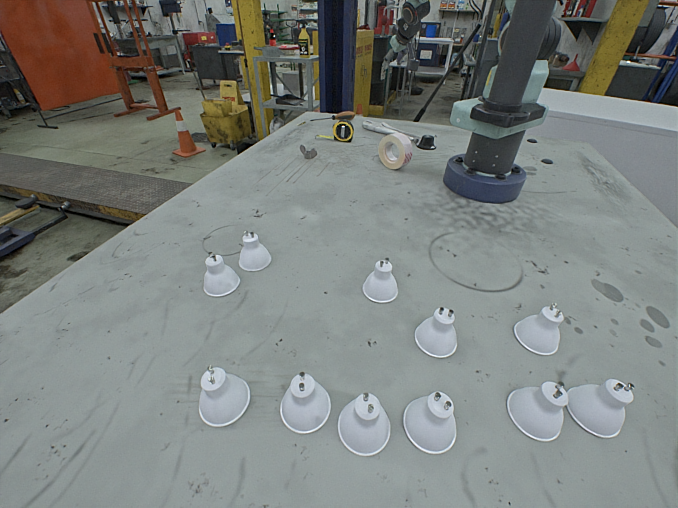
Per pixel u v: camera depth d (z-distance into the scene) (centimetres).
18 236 187.7
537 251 49.1
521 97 45.7
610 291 42.0
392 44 74.1
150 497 23.2
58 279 42.4
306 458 25.7
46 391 29.6
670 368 32.4
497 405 29.4
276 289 41.5
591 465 25.2
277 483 24.2
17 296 156.6
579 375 31.9
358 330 36.3
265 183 67.3
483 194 60.6
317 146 86.5
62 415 27.8
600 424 26.5
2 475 23.8
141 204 201.5
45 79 383.8
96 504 22.6
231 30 552.5
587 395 27.7
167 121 419.9
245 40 272.1
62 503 22.6
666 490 23.6
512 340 35.4
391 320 37.6
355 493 23.7
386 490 23.9
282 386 30.7
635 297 41.1
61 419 27.5
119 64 411.3
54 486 23.4
